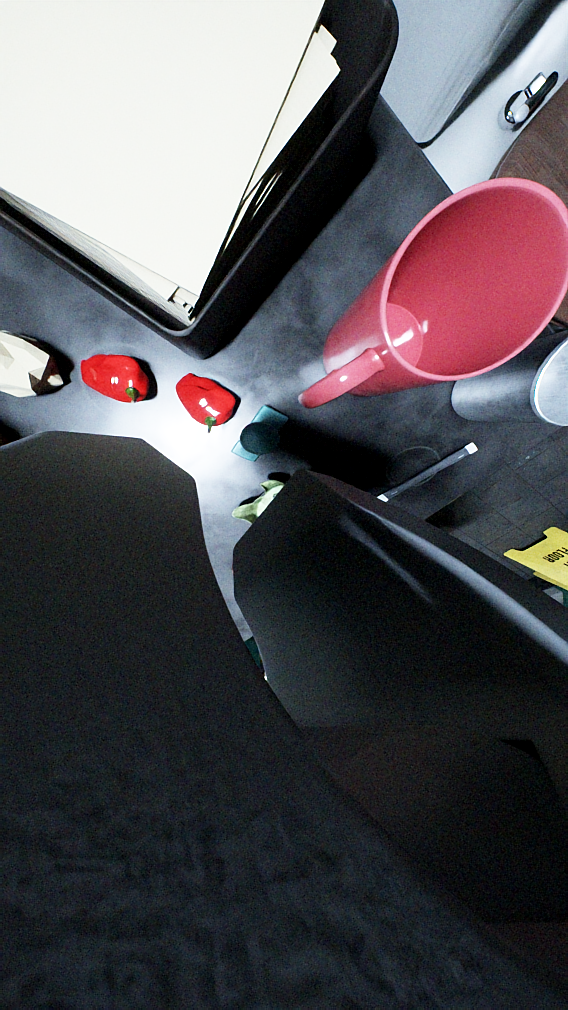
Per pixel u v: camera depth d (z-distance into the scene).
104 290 0.123
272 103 0.099
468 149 0.351
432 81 0.279
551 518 1.238
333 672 0.056
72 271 0.133
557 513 1.223
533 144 0.324
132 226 0.114
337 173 0.124
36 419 0.200
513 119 0.333
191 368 0.188
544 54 0.314
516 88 0.327
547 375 0.192
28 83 0.094
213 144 0.104
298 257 0.159
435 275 0.137
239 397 0.201
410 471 0.246
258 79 0.096
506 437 0.233
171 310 0.155
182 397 0.184
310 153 0.123
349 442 0.226
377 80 0.094
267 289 0.167
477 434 0.229
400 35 0.263
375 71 0.093
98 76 0.094
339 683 0.054
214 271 0.128
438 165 0.358
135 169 0.106
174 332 0.130
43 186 0.107
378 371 0.129
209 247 0.119
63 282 0.159
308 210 0.130
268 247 0.126
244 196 0.113
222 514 0.259
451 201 0.087
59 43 0.090
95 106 0.097
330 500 0.058
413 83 0.288
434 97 0.289
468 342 0.147
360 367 0.123
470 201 0.091
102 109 0.098
